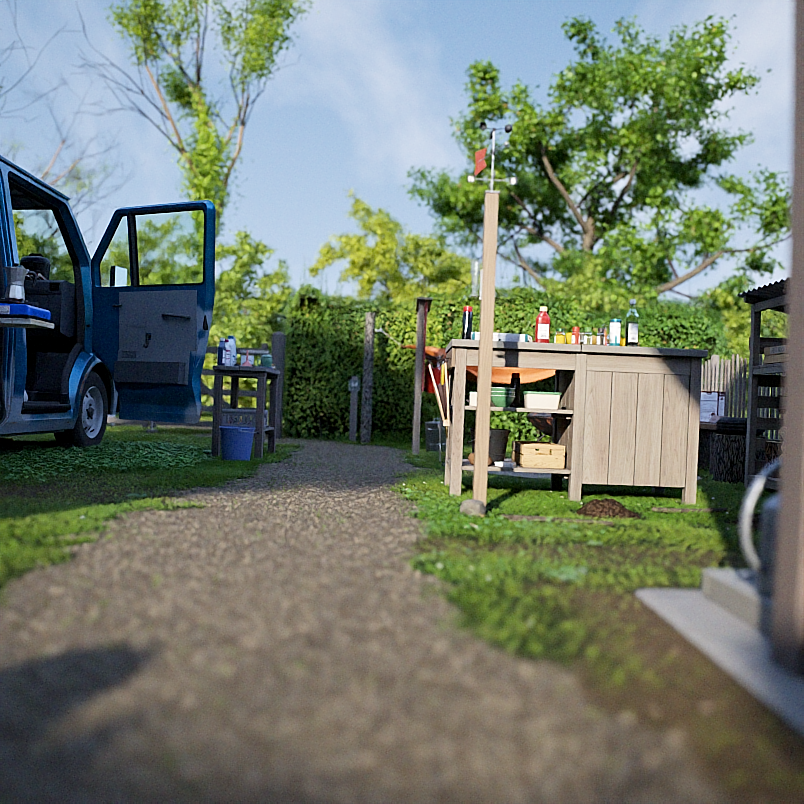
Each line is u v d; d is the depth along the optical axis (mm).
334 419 9678
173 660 1399
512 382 4342
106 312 5492
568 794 964
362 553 2481
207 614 1708
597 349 4082
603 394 4120
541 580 2192
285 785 960
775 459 4994
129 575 2035
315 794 941
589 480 4120
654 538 2958
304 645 1524
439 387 4203
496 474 5549
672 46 19539
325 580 2087
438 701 1262
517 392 4335
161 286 5272
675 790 980
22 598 1754
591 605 1928
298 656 1457
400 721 1175
